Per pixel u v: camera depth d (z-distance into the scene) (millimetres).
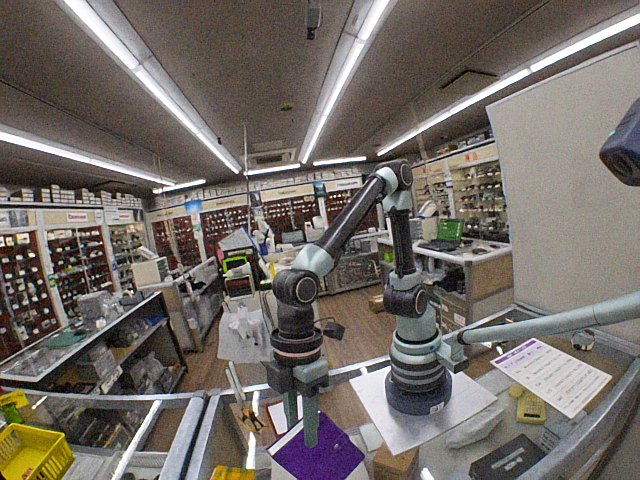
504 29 1112
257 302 1609
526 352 586
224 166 4211
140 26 776
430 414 472
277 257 2722
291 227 6275
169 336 2093
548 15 882
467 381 547
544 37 1114
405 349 501
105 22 624
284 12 986
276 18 1022
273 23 1058
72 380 950
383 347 2283
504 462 402
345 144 4192
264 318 1583
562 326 211
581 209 542
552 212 651
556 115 536
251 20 997
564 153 553
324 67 1628
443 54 1515
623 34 773
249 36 1125
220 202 5485
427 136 4217
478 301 1689
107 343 1432
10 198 1393
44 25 461
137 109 1526
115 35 725
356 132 3531
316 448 297
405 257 479
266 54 1341
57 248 2190
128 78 1126
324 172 5915
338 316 3186
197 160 3427
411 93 2262
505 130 750
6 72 519
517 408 639
